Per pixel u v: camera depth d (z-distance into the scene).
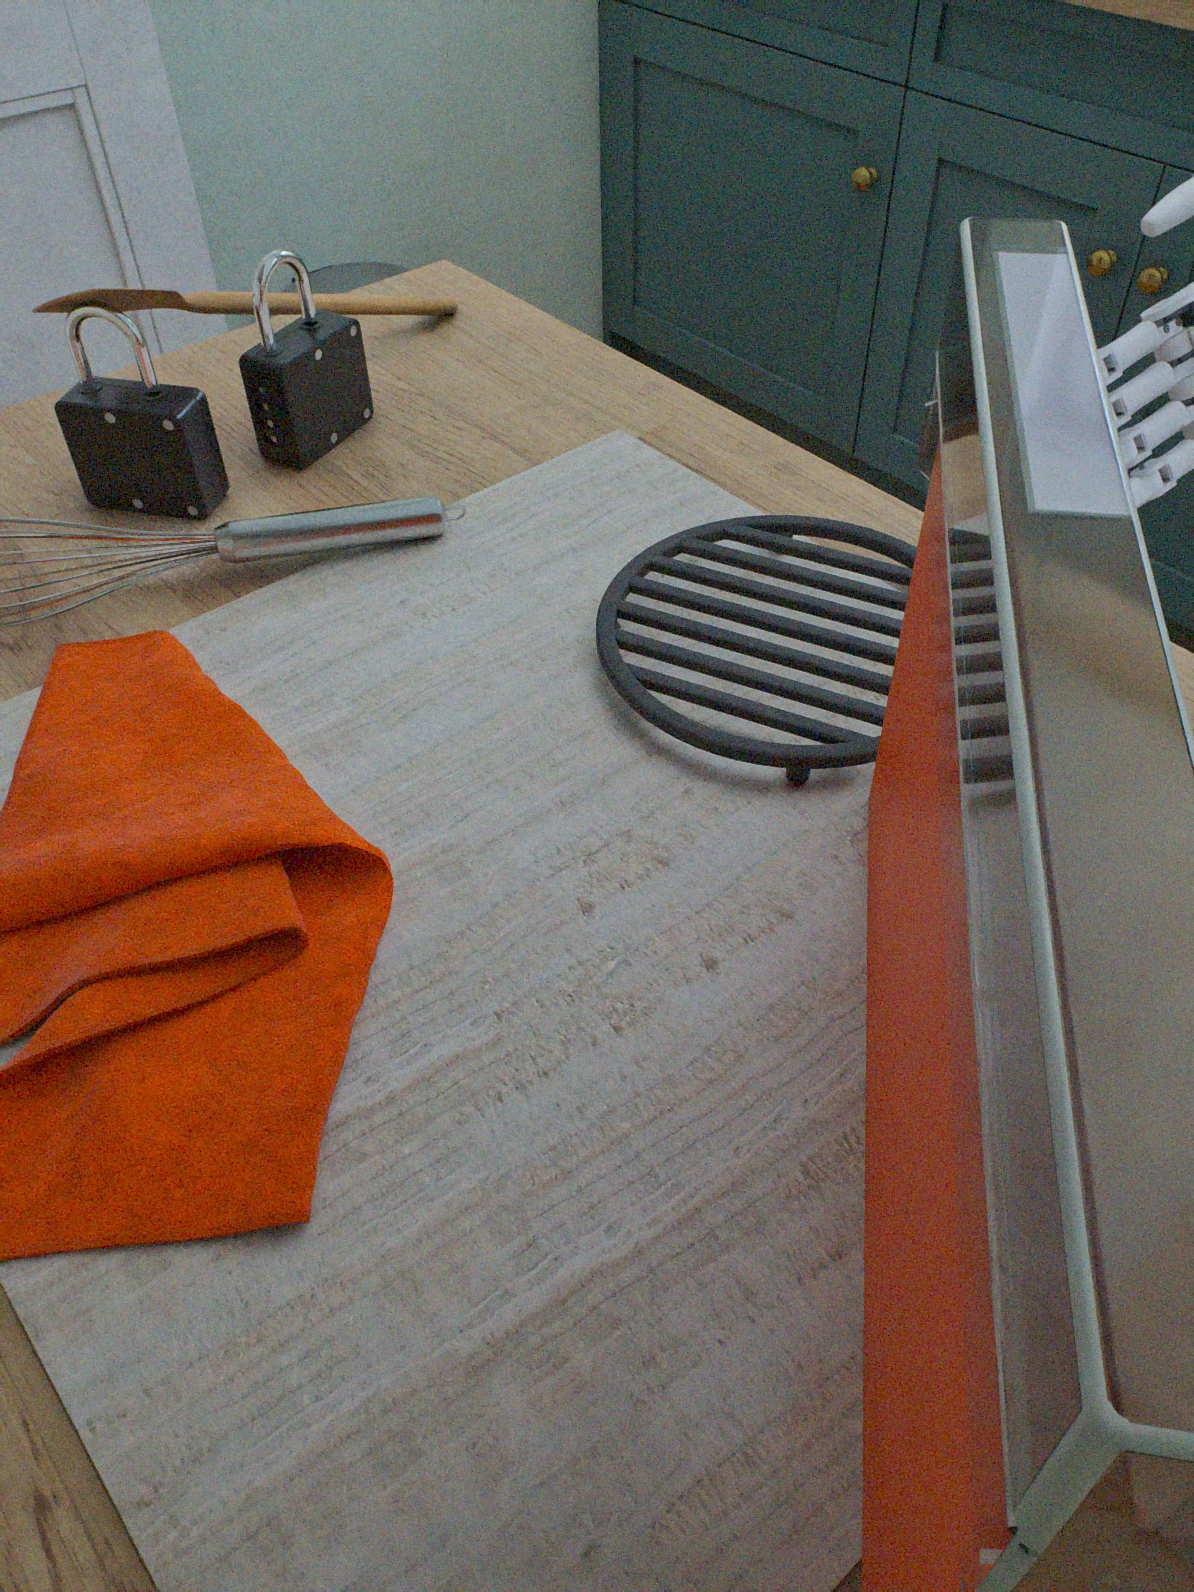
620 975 0.459
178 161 1.629
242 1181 0.397
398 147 2.015
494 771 0.535
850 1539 0.331
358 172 1.993
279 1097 0.413
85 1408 0.357
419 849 0.504
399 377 0.787
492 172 2.151
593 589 0.626
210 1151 0.404
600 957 0.465
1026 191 1.684
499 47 2.037
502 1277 0.381
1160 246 1.573
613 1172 0.405
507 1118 0.419
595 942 0.470
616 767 0.536
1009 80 1.631
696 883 0.490
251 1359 0.365
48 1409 0.358
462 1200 0.399
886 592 0.591
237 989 0.449
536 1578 0.326
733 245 2.135
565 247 2.338
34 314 1.636
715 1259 0.384
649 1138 0.413
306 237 1.995
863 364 2.027
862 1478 0.341
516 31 2.042
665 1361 0.363
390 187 2.043
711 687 0.572
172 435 0.640
